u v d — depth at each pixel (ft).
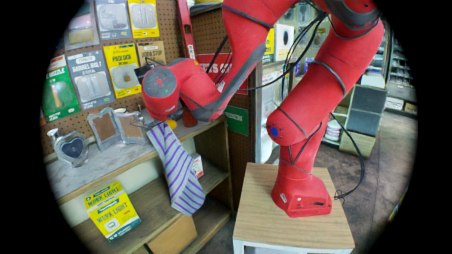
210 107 1.314
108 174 1.703
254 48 1.021
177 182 2.289
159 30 2.728
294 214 1.772
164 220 2.565
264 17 0.909
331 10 0.759
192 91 1.321
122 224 2.273
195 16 2.852
